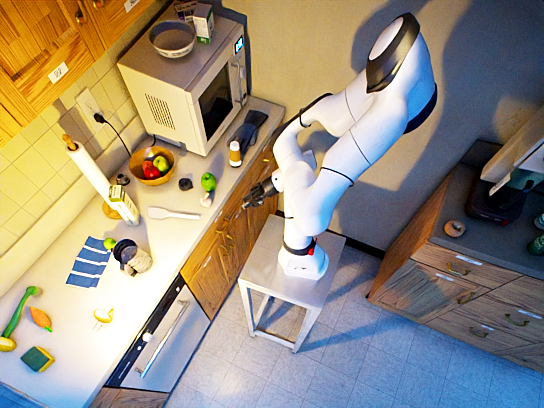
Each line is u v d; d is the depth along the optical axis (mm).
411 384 1845
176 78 1079
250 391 1837
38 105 712
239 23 1250
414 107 613
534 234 1164
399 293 1670
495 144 1202
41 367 958
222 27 1181
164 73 1088
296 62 1267
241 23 1247
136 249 1103
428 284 1473
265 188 1042
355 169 652
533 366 1731
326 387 1843
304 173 743
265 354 1922
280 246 1117
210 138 1292
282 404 1807
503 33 964
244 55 1277
